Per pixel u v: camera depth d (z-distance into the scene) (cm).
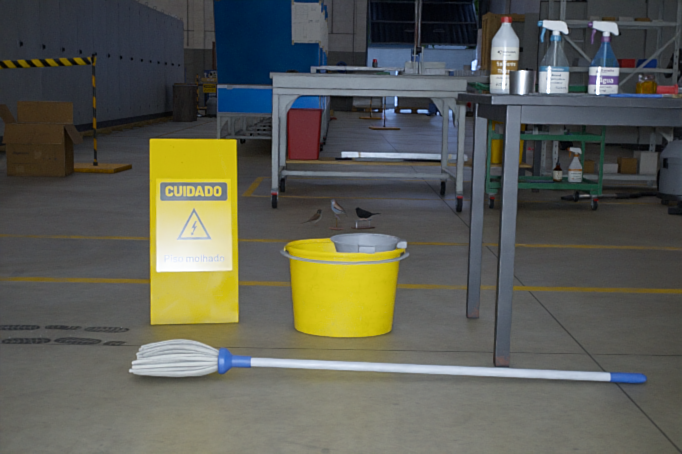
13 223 508.0
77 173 791.8
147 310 319.5
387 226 523.8
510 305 259.4
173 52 1985.2
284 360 248.3
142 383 241.8
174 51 1997.2
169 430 209.4
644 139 1230.5
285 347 277.6
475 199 311.4
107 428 209.9
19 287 351.1
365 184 747.9
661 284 379.7
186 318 302.1
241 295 345.0
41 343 276.8
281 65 978.4
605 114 252.2
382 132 1621.6
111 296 339.3
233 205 307.6
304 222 519.7
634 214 596.1
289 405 227.3
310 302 290.4
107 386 238.8
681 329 307.9
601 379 248.7
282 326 301.7
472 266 314.7
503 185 254.6
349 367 248.1
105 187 690.5
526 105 251.8
